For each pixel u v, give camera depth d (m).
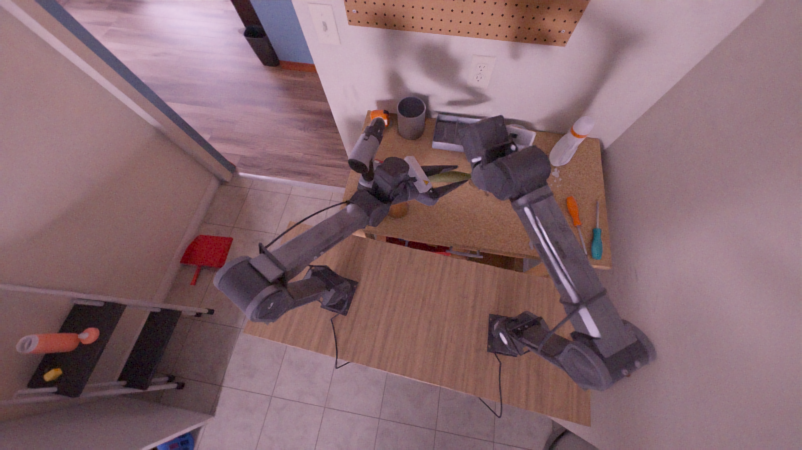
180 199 1.730
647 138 0.878
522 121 1.030
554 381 0.714
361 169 0.776
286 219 1.911
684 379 0.647
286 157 2.099
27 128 1.045
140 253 1.535
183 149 1.690
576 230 0.905
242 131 2.196
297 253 0.447
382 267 0.830
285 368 1.572
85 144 1.224
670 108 0.806
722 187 0.628
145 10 2.769
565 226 0.369
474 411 1.484
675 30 0.679
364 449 1.429
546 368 0.726
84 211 1.257
